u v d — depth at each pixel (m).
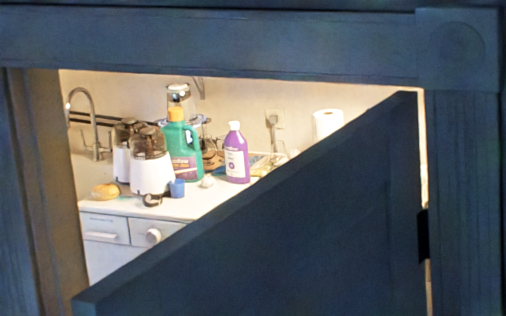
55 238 2.452
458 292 2.009
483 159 1.912
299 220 1.652
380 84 1.941
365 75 1.951
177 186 4.486
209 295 1.483
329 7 1.959
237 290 1.537
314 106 4.848
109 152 5.269
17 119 2.330
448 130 1.918
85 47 2.178
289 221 1.629
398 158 1.896
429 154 1.944
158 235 4.401
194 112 4.885
